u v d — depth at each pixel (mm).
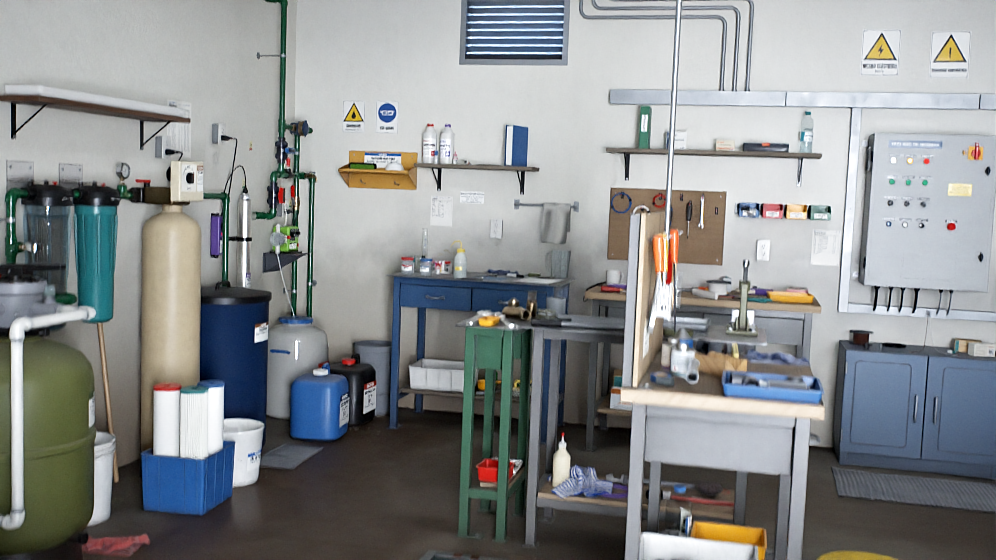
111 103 4138
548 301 4043
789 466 2628
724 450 2666
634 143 5707
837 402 5398
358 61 6080
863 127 5398
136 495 4262
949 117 5289
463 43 5906
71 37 4154
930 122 5314
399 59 6015
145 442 4487
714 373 2909
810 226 5505
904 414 5078
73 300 3626
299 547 3724
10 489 3188
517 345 4135
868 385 5111
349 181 6149
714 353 3014
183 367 4466
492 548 3792
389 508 4219
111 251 4170
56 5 4054
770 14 5472
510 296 5401
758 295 5386
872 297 5453
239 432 4393
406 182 6058
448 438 5454
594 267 5819
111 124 4447
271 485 4478
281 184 6092
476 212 5969
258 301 4863
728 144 5428
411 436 5467
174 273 4404
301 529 3920
